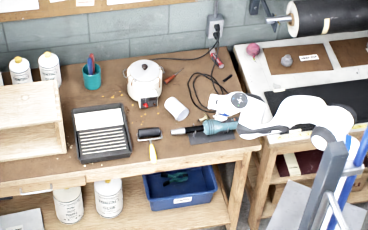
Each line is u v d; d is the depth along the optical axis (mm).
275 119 2716
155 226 3800
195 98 3434
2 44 3374
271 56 3643
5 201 3859
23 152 3149
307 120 2623
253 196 3824
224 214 3870
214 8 3465
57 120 2990
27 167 3118
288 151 3417
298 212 3135
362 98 3463
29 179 3089
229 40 3688
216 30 3484
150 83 3293
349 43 3735
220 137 3273
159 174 4019
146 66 3303
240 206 4098
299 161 3688
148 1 3329
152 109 3374
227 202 3923
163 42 3596
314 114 2589
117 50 3570
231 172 4255
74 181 3200
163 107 3386
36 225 3701
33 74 3488
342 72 3598
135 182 3982
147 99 3316
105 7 3301
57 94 3078
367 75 3592
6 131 3223
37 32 3362
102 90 3440
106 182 3646
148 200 3907
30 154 3144
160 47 3619
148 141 3246
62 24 3357
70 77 3487
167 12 3441
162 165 3282
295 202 3169
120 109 3336
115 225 3792
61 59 3536
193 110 3382
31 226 3696
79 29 3405
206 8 3475
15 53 3438
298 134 3315
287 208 3146
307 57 3650
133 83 3303
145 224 3805
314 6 3174
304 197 3189
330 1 3200
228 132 3295
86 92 3426
